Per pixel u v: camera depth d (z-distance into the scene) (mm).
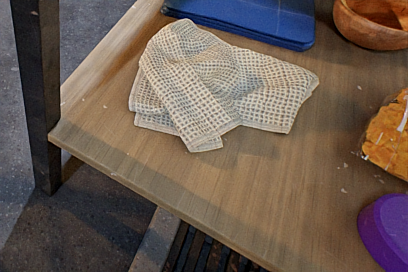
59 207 565
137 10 644
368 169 399
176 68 471
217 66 471
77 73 521
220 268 495
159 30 598
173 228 498
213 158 412
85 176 606
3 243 525
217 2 617
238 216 361
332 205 368
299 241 342
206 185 386
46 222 548
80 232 536
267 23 570
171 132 437
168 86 455
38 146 477
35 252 515
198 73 461
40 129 440
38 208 564
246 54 516
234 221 357
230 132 439
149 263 465
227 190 382
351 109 465
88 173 610
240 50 520
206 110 437
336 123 448
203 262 501
